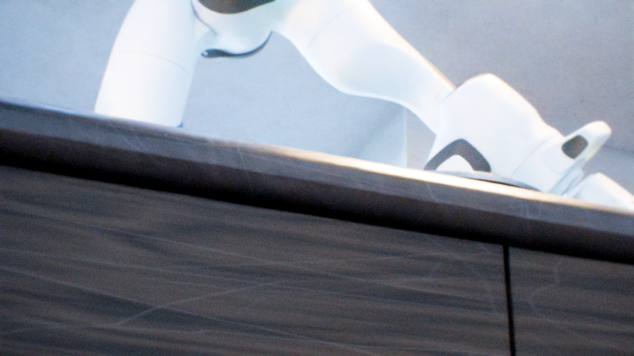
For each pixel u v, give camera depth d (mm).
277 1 1425
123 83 1381
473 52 3406
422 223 554
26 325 463
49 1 3147
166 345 483
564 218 580
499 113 1318
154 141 506
